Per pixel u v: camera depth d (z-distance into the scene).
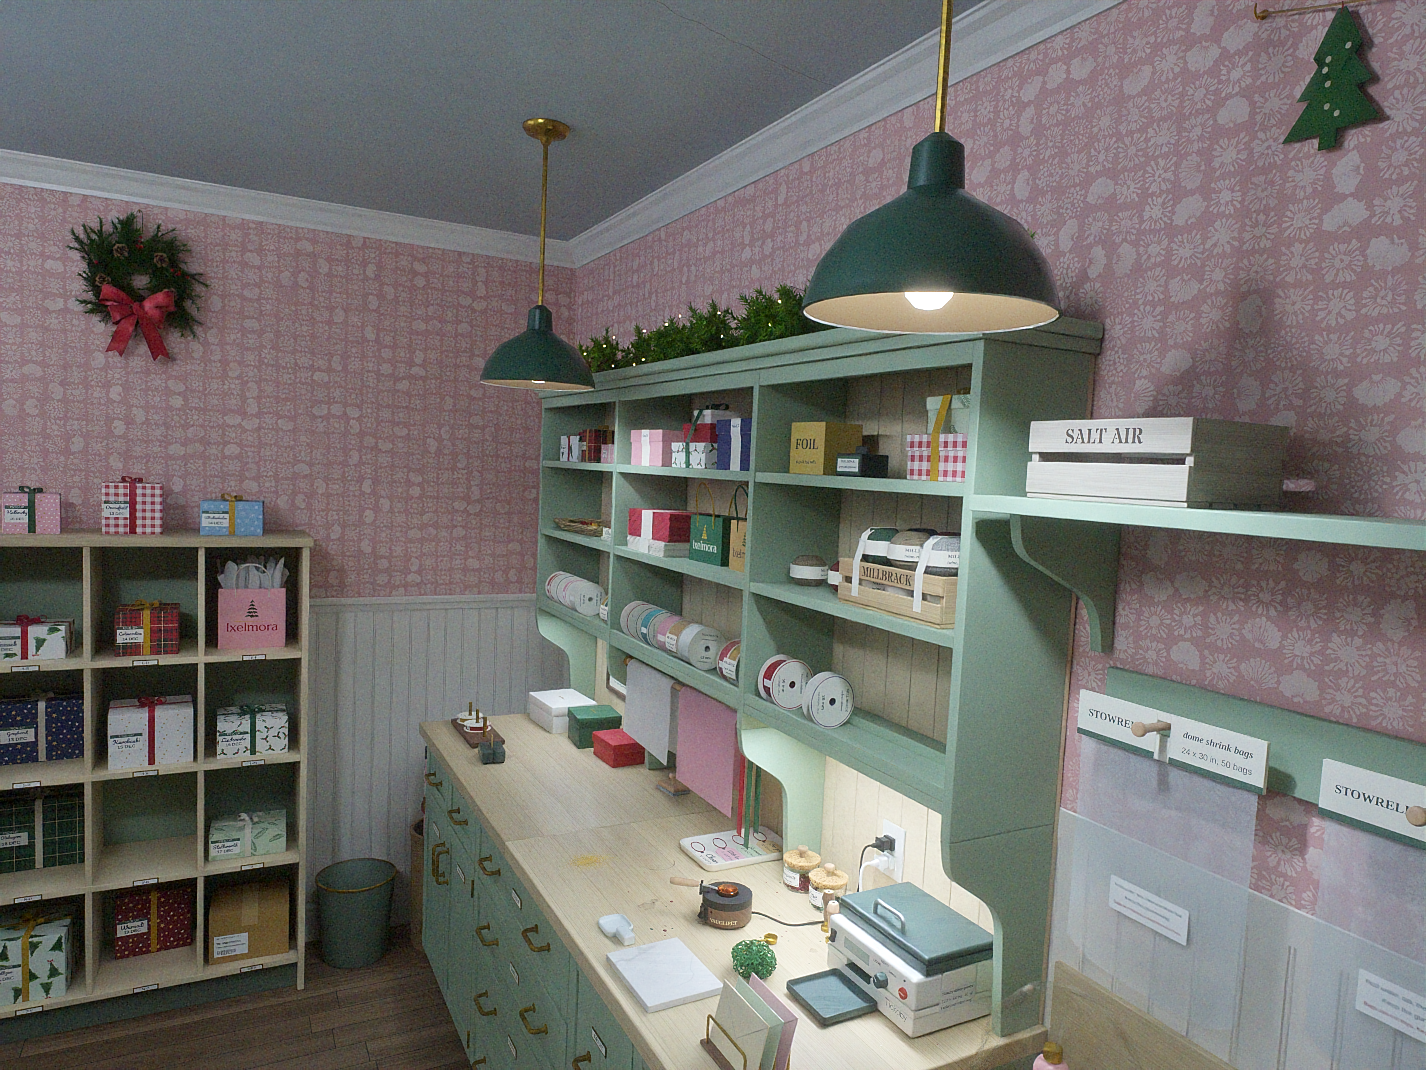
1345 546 1.190
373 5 1.793
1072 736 1.569
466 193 3.054
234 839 3.094
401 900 3.643
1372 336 1.163
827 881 1.981
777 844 2.318
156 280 3.052
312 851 3.480
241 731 3.059
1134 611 1.464
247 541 2.963
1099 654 1.521
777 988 1.688
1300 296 1.241
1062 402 1.500
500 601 3.719
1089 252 1.543
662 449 2.526
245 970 3.090
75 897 3.126
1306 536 0.960
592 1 1.736
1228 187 1.330
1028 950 1.581
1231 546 1.324
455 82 2.146
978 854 1.504
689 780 2.389
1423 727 1.112
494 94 2.206
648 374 2.472
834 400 2.094
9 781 2.752
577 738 3.038
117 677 3.125
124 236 3.002
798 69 1.988
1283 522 0.981
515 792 2.611
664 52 1.937
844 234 1.061
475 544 3.665
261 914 3.138
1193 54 1.379
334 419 3.381
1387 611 1.147
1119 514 1.160
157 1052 2.818
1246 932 1.300
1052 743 1.562
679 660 2.365
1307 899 1.229
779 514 2.053
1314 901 1.222
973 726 1.473
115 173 2.959
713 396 2.683
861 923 1.706
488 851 2.525
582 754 2.976
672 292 2.964
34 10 1.883
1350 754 1.163
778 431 2.032
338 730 3.484
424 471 3.548
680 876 2.128
